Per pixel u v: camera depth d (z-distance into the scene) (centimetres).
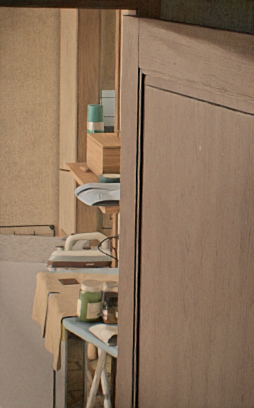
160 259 279.5
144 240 287.8
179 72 263.9
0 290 512.9
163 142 274.7
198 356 262.9
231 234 245.5
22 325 514.8
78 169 450.7
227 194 246.3
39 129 684.8
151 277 285.0
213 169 251.7
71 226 652.2
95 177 435.8
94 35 616.9
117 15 512.7
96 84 621.6
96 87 621.8
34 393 519.6
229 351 248.9
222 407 253.2
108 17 653.3
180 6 299.1
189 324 266.5
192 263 263.5
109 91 692.8
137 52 285.0
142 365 292.8
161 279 279.6
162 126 274.8
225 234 248.0
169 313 276.3
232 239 245.2
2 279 512.0
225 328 250.1
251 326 239.4
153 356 286.2
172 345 275.6
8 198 686.3
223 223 248.6
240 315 243.5
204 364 260.3
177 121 267.1
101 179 421.3
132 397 299.2
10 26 670.1
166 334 278.4
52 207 694.9
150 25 277.2
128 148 293.1
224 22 303.2
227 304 248.7
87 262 496.9
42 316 463.9
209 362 258.0
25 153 684.8
